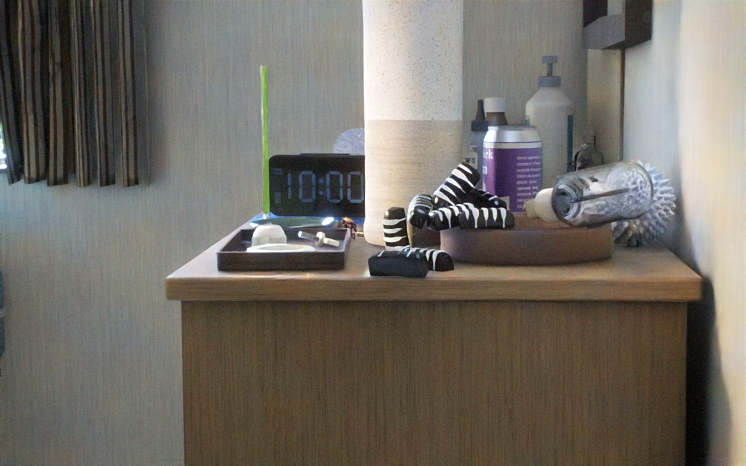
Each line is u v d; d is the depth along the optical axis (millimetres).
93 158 2632
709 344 1282
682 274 1269
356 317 1286
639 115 1785
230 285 1277
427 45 1452
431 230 1458
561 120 2129
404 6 1446
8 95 2626
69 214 2648
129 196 2636
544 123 2130
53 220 2651
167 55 2600
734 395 1167
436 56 1457
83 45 2583
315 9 2573
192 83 2604
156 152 2623
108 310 2665
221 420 1305
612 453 1285
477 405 1288
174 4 2589
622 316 1270
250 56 2591
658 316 1268
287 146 2606
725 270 1202
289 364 1295
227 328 1295
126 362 2674
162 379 2674
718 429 1241
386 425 1296
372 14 1468
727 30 1196
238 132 2609
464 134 2582
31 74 2572
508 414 1287
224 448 1308
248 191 2621
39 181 2615
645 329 1270
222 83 2600
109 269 2655
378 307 1283
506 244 1325
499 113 2227
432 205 1411
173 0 2588
